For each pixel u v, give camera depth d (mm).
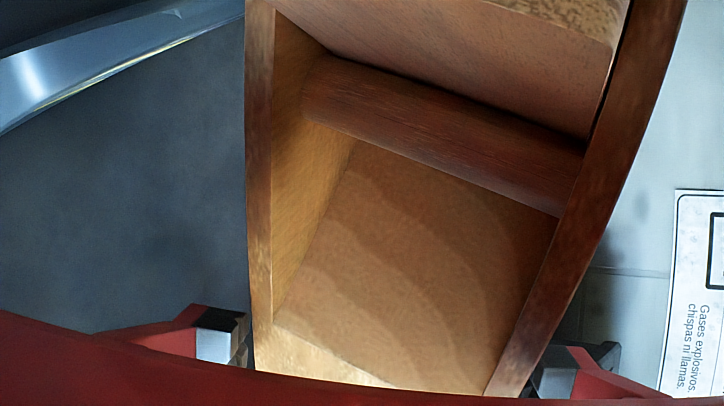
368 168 133
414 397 78
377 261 126
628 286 589
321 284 129
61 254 308
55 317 304
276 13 84
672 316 544
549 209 88
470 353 116
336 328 125
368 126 97
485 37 57
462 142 90
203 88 382
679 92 542
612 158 68
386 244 127
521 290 116
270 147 99
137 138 346
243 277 413
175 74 365
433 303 121
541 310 87
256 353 141
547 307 86
